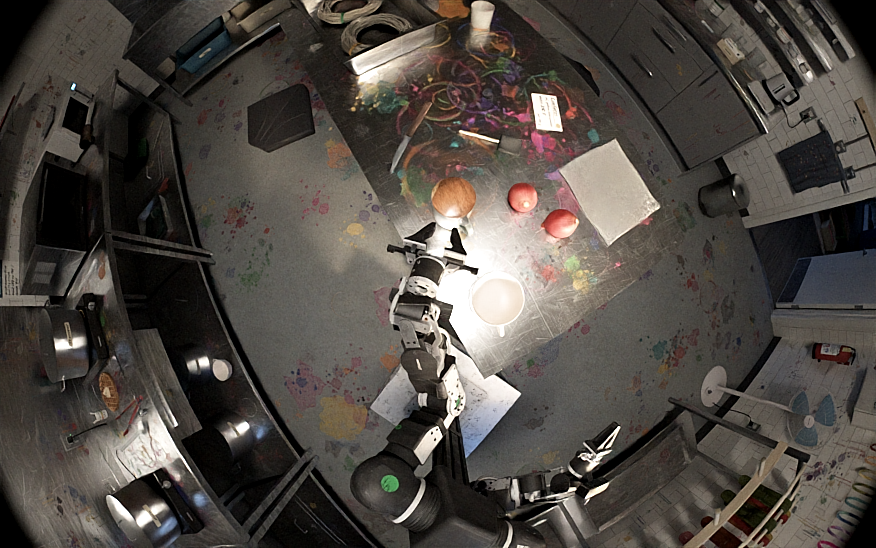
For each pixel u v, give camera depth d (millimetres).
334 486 1588
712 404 1573
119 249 850
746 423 1240
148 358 780
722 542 559
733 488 917
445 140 744
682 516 1046
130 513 444
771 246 1636
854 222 1655
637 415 1598
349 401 1609
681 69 1076
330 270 1635
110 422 712
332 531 1380
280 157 1662
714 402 1571
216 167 1664
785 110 764
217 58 1498
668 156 1660
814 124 583
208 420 1206
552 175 740
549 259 732
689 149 1409
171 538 551
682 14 779
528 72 753
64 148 603
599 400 1604
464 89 750
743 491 600
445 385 540
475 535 373
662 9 868
